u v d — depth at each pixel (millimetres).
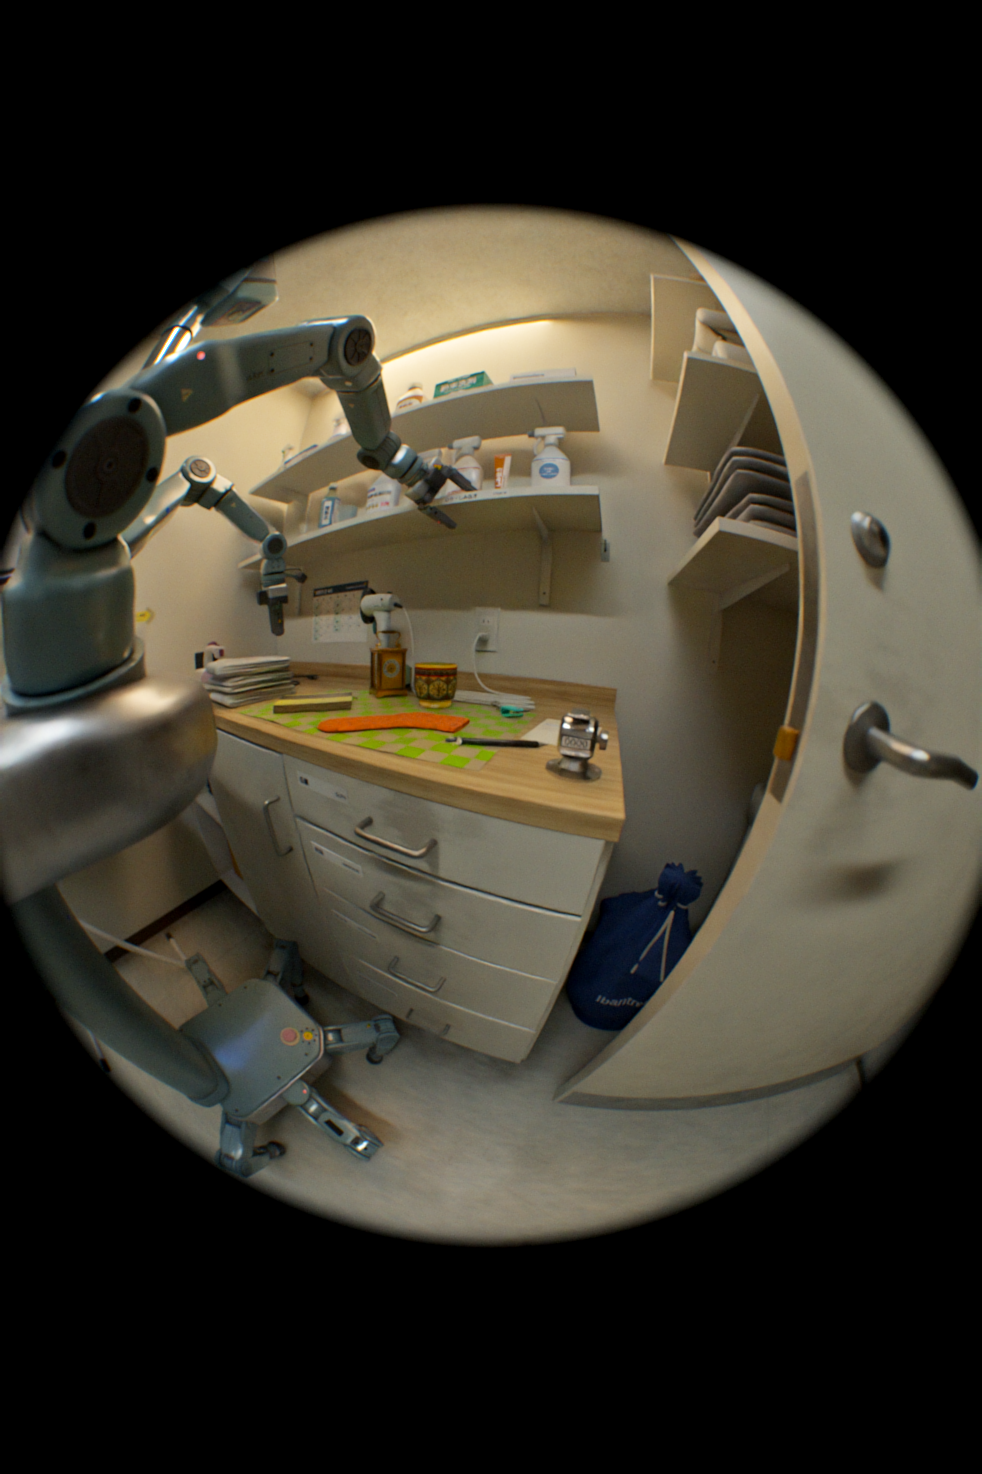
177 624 709
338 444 626
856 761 118
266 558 580
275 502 936
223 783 563
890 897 105
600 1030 616
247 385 102
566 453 638
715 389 236
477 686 866
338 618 1010
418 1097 404
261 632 1078
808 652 138
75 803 66
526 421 574
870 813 119
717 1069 219
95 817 79
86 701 83
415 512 607
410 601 900
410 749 397
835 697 124
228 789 557
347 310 343
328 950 584
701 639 654
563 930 320
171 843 732
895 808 105
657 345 315
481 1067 516
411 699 707
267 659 618
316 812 425
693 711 702
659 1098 283
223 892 932
